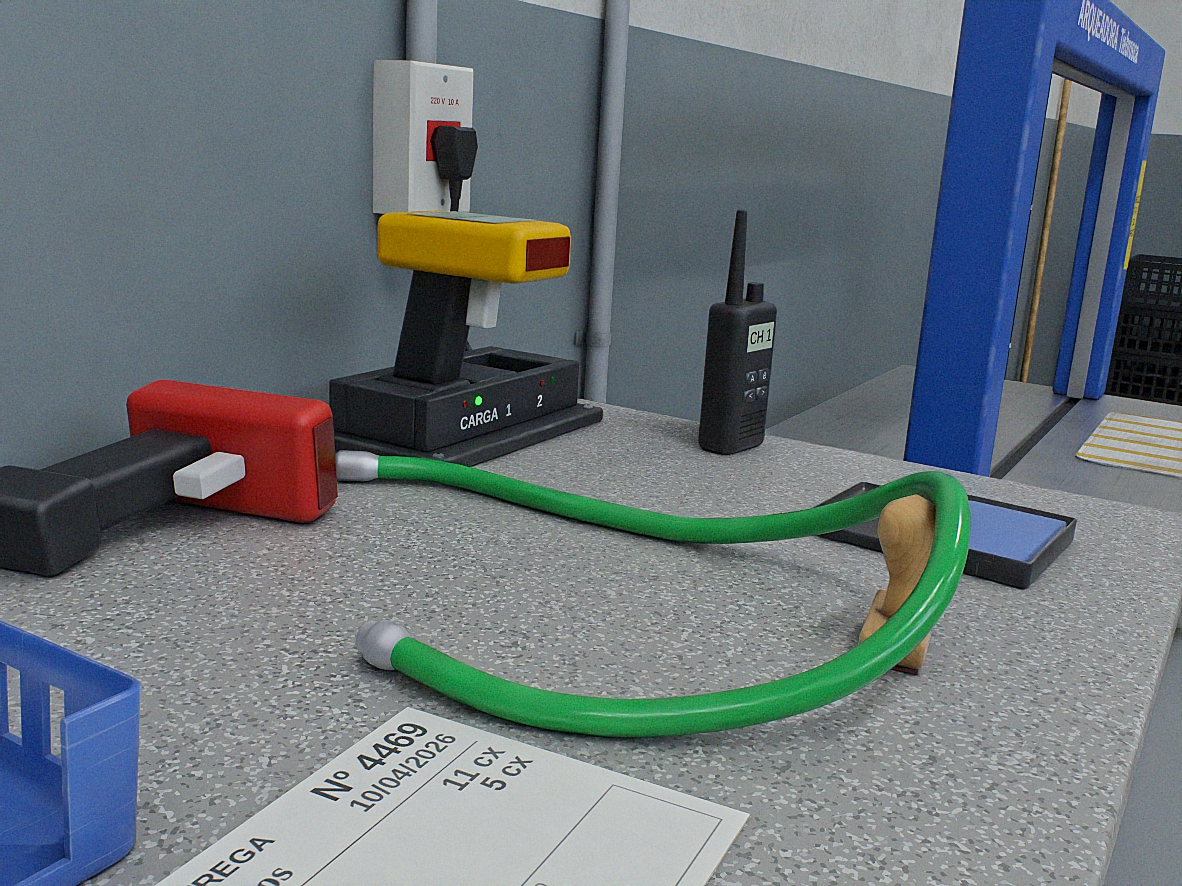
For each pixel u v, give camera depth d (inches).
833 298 78.70
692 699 17.95
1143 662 21.96
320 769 16.67
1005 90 38.38
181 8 30.17
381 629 19.67
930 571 18.85
